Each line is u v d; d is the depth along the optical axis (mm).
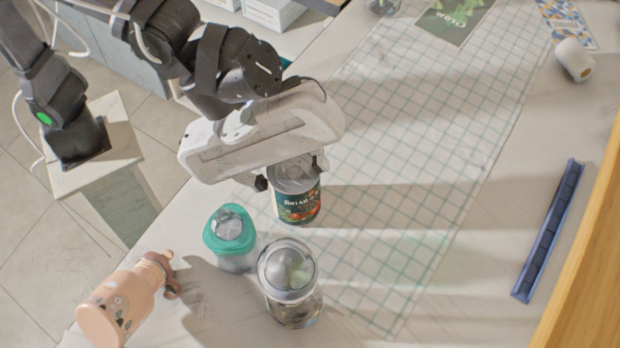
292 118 549
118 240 1669
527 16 922
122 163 783
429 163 759
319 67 850
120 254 1645
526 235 703
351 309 655
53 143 731
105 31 1666
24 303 1548
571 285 155
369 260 687
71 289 1580
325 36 886
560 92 831
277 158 595
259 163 604
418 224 712
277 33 1273
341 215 719
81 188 766
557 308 152
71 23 1793
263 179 657
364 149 771
